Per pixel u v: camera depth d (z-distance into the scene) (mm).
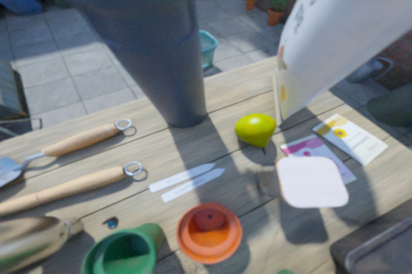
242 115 293
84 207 218
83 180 207
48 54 1573
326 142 270
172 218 213
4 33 1717
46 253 147
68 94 1342
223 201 224
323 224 213
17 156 249
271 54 1633
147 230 177
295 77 176
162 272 187
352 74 1409
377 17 101
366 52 126
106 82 1413
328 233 208
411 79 1274
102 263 150
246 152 259
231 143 266
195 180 236
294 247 201
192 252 151
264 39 1750
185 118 235
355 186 237
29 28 1768
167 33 103
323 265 193
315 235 207
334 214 219
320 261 194
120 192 227
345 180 238
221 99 310
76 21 1847
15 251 125
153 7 86
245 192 230
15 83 1315
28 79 1414
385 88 1440
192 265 190
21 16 1862
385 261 193
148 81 146
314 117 296
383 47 123
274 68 354
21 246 130
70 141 233
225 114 293
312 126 285
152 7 85
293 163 157
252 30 1826
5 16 1873
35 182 232
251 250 198
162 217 214
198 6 2057
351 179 239
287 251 199
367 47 122
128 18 89
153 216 214
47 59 1539
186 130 276
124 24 92
